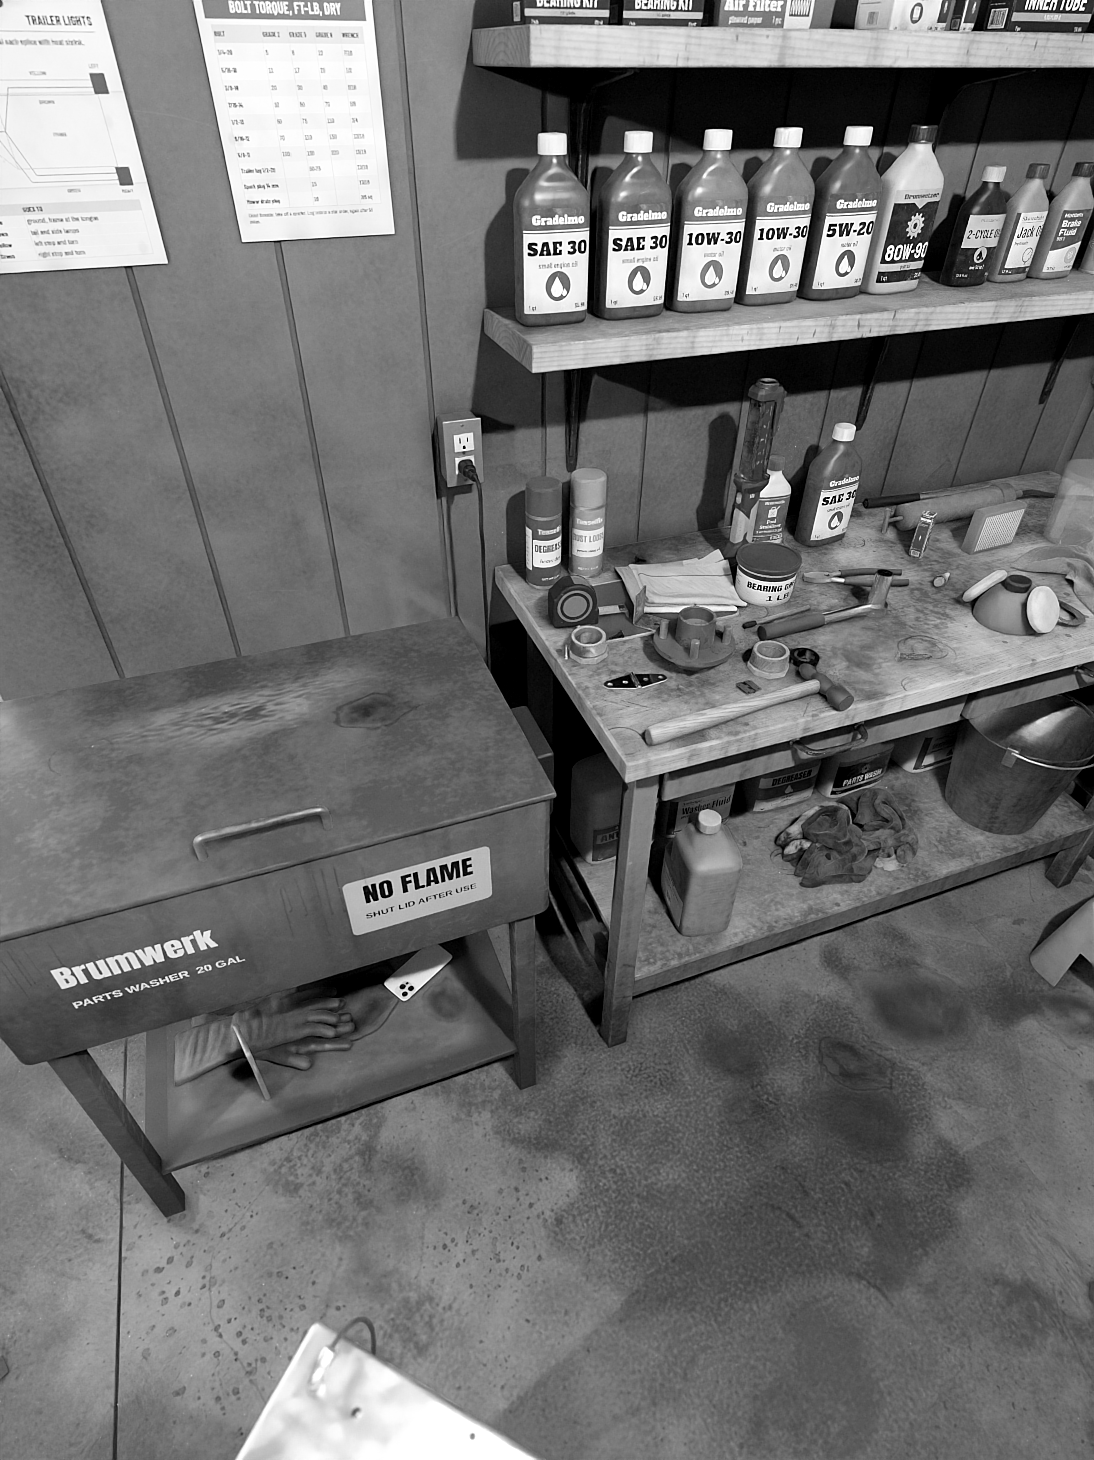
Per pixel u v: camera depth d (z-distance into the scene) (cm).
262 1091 149.9
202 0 98.1
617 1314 140.0
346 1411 65.1
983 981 190.9
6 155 100.2
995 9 120.8
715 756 120.7
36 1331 137.9
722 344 123.6
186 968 110.4
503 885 123.7
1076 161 151.7
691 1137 163.0
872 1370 134.2
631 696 127.2
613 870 184.7
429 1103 168.2
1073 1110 167.5
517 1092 170.1
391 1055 159.9
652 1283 143.6
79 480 125.2
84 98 99.6
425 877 116.3
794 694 124.5
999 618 140.7
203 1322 139.0
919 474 184.7
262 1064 158.4
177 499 131.9
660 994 187.9
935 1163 159.3
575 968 193.3
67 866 103.8
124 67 99.5
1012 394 180.2
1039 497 185.5
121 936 102.9
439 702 130.4
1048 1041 179.3
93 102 100.1
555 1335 137.7
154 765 118.6
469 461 138.3
